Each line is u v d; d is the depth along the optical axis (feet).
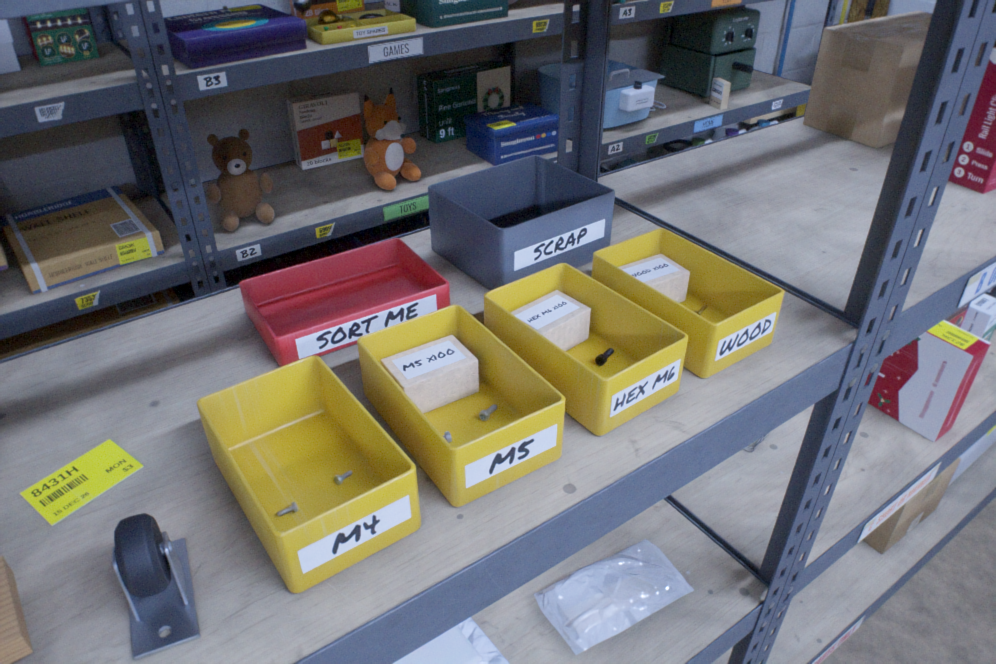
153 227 5.614
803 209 3.101
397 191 6.619
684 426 1.970
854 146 3.740
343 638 1.443
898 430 3.964
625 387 1.890
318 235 6.138
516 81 8.502
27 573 1.568
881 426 3.992
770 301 2.140
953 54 1.767
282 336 2.125
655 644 2.922
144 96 4.829
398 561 1.607
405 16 5.972
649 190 3.259
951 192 3.265
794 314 2.423
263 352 2.254
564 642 2.934
